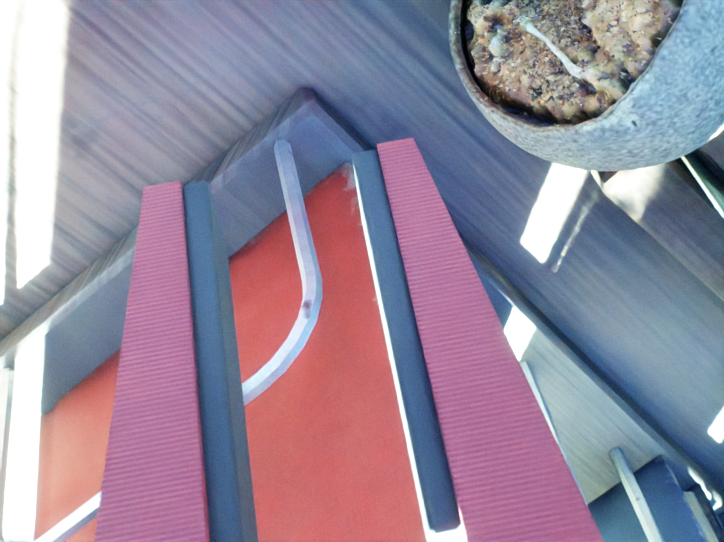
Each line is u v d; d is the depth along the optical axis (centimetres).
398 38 31.7
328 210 31.3
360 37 31.5
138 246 8.8
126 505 7.5
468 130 33.7
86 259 34.2
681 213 33.4
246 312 31.2
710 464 44.0
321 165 32.2
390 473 24.3
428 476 7.5
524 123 26.9
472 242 36.1
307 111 31.2
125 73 31.0
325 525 24.7
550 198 35.6
